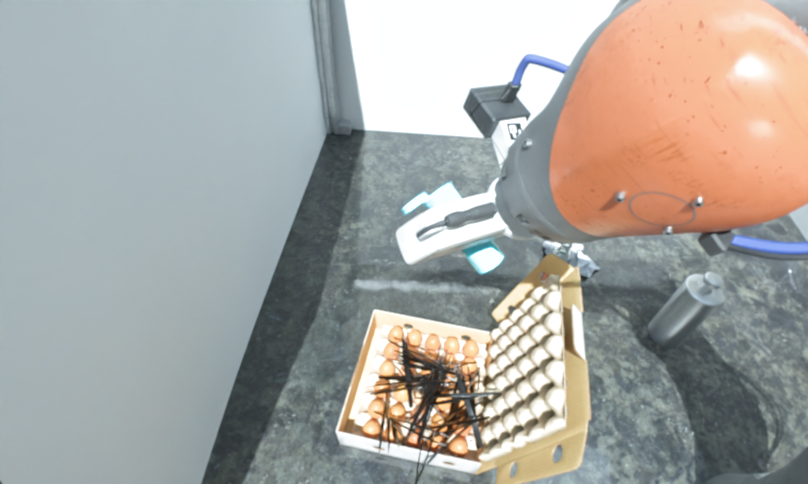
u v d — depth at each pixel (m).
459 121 1.336
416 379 0.702
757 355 0.828
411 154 1.296
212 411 0.678
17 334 0.300
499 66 1.191
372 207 1.118
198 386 0.628
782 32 0.134
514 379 0.615
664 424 0.728
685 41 0.153
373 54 1.191
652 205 0.196
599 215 0.232
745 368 0.807
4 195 0.282
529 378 0.582
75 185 0.361
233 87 0.676
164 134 0.499
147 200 0.477
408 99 1.291
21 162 0.297
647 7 0.180
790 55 0.131
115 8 0.381
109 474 0.415
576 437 0.456
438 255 0.366
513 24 1.098
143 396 0.485
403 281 0.947
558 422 0.459
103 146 0.394
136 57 0.427
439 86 1.251
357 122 1.365
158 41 0.462
